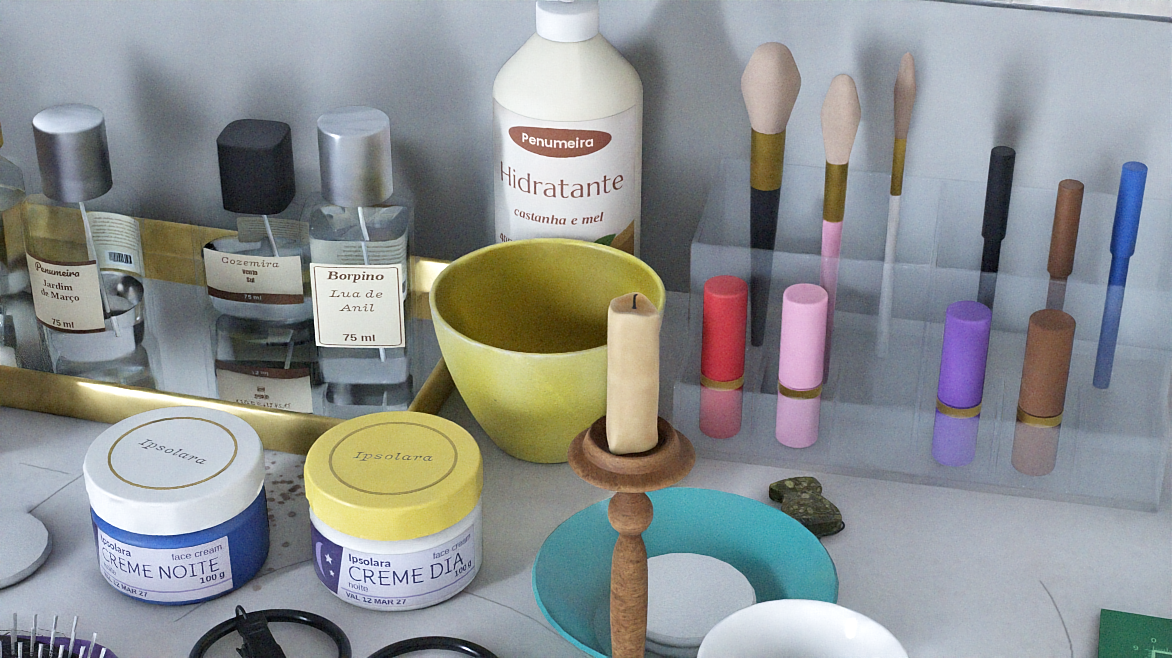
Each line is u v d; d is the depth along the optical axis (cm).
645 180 99.4
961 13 91.4
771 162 90.1
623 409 63.0
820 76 94.5
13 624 74.7
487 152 100.7
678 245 100.8
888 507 85.3
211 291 95.8
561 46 88.7
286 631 78.2
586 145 89.0
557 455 87.1
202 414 81.9
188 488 77.5
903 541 83.3
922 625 78.6
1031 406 84.9
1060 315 83.9
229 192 93.2
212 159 104.7
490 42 97.6
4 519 83.5
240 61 101.4
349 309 89.0
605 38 90.4
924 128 94.6
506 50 97.7
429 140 101.2
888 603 79.8
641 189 99.7
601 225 91.4
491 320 90.8
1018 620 78.9
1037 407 84.8
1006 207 89.4
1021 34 91.2
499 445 88.1
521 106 88.9
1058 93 92.2
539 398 83.6
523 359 82.2
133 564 78.4
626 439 63.6
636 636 67.9
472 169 101.4
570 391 83.4
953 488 86.5
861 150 95.9
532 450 86.7
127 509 76.9
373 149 85.9
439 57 98.7
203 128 103.9
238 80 102.0
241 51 101.1
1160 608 79.6
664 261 101.5
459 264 88.8
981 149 94.5
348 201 86.9
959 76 92.9
